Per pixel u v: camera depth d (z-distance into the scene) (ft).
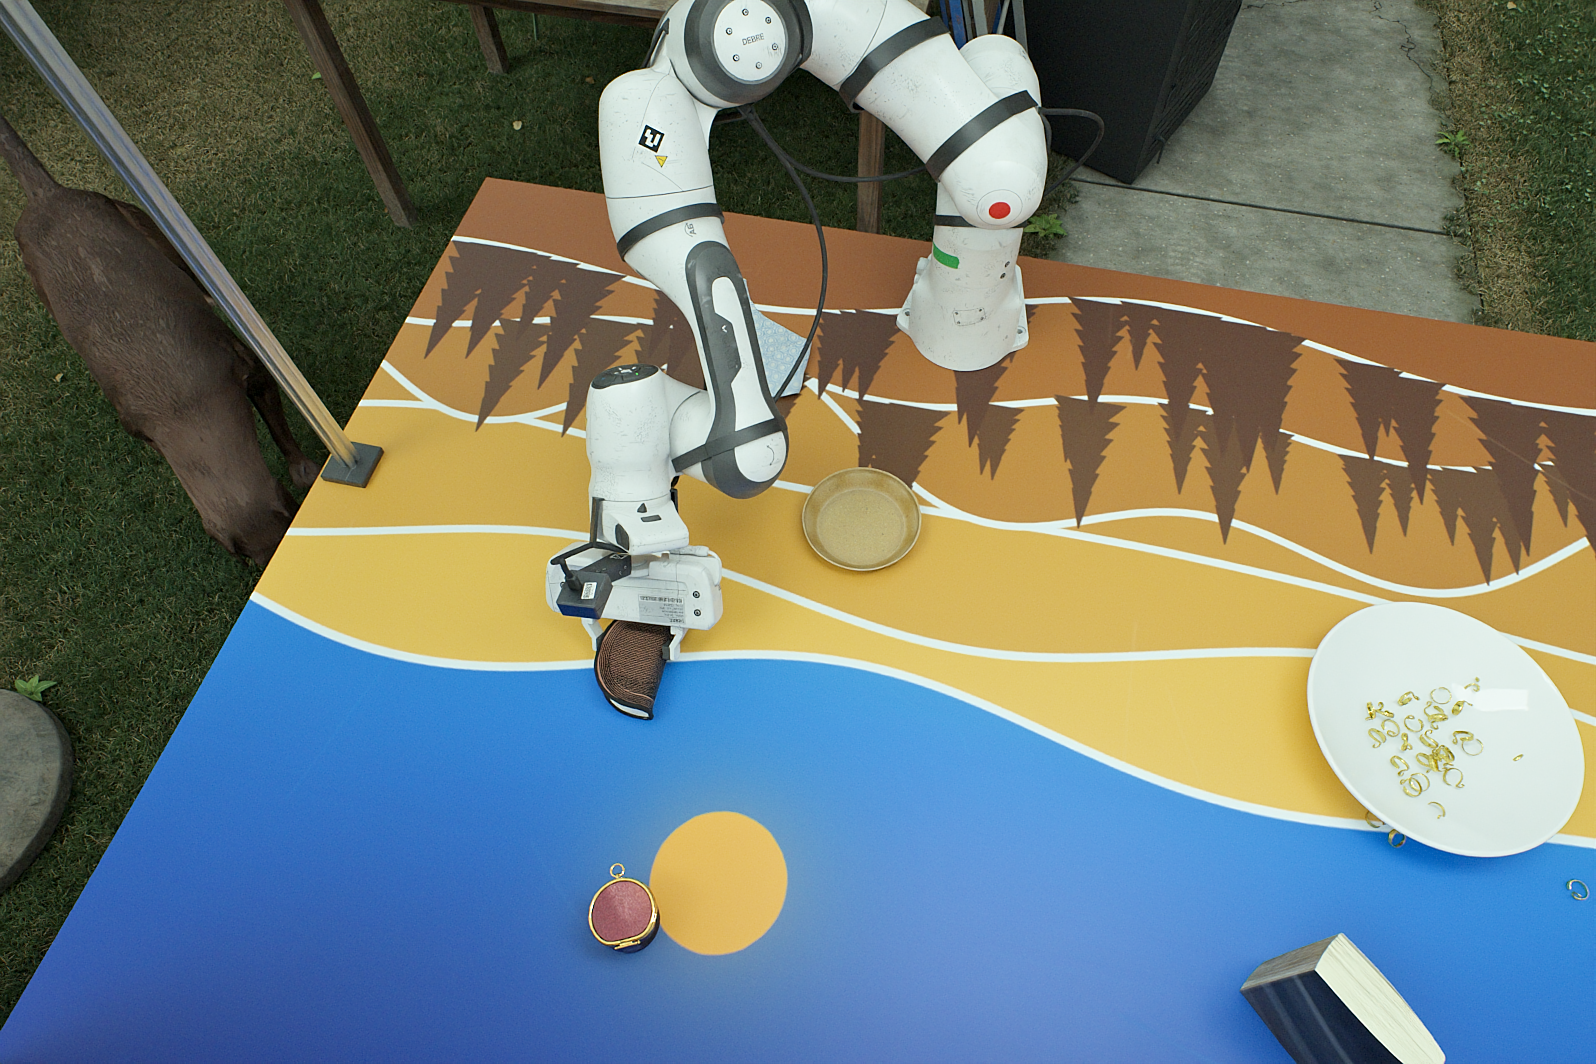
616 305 4.695
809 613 3.883
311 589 3.950
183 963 3.262
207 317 5.974
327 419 3.963
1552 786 3.361
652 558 3.643
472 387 4.455
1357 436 4.292
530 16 9.901
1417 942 3.268
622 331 4.614
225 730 3.659
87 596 6.617
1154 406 4.378
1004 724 3.652
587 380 4.470
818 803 3.511
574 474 4.216
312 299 7.977
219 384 5.857
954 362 4.454
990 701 3.697
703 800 3.519
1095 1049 3.117
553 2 6.029
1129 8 7.431
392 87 9.320
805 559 4.003
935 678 3.744
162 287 5.837
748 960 3.254
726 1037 3.141
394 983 3.226
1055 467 4.219
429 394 4.437
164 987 3.227
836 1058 3.109
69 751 6.043
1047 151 3.624
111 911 3.346
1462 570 3.960
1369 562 3.981
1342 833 3.445
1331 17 9.796
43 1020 3.184
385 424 4.355
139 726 6.165
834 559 3.965
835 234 4.922
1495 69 9.269
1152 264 8.126
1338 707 3.564
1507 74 9.230
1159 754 3.591
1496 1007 3.171
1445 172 8.662
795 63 3.086
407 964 3.254
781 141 8.892
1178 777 3.548
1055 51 8.063
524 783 3.553
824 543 4.023
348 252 8.224
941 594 3.921
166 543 6.832
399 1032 3.154
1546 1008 3.170
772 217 8.385
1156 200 8.505
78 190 6.262
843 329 4.611
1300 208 8.448
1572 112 8.819
